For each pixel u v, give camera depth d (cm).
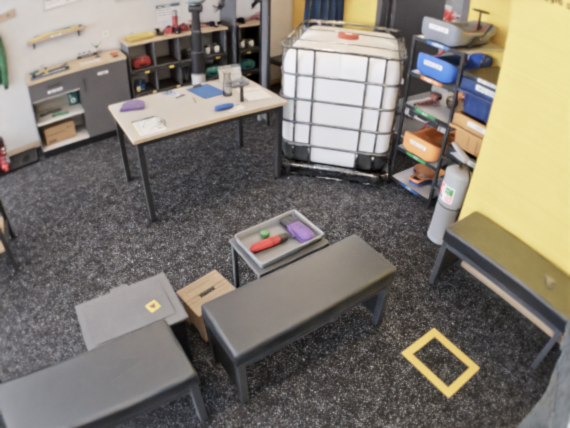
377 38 362.4
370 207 341.3
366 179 376.5
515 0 183.9
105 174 369.4
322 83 323.8
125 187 352.8
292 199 346.5
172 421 186.6
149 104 319.7
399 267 284.5
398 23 419.4
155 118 297.2
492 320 244.7
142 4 406.8
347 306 202.0
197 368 214.1
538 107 199.1
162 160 392.2
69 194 341.3
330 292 198.7
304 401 201.0
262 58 422.7
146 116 300.3
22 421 124.7
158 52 448.1
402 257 293.0
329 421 191.7
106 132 424.5
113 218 316.6
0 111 363.7
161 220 317.3
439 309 253.4
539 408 122.0
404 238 310.3
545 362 213.7
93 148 410.7
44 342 215.1
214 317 183.5
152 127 284.6
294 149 365.0
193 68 420.9
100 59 382.0
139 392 149.0
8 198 332.9
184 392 163.1
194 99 325.5
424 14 436.5
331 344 231.3
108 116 410.7
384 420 191.7
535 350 222.4
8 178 360.8
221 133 441.9
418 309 253.5
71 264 271.7
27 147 405.8
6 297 238.7
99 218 315.8
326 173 382.1
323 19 435.5
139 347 166.7
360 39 353.6
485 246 229.0
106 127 415.7
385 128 336.6
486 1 298.7
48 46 365.4
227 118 303.9
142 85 435.0
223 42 459.0
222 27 442.6
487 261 222.1
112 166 381.4
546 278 206.5
